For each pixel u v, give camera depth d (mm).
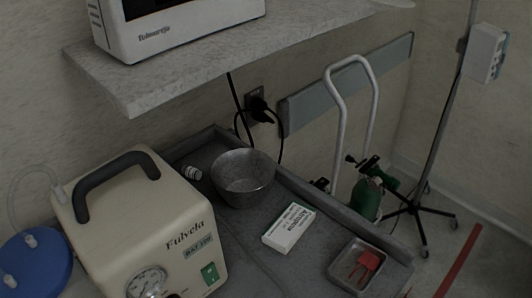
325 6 609
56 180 632
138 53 425
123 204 398
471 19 1079
